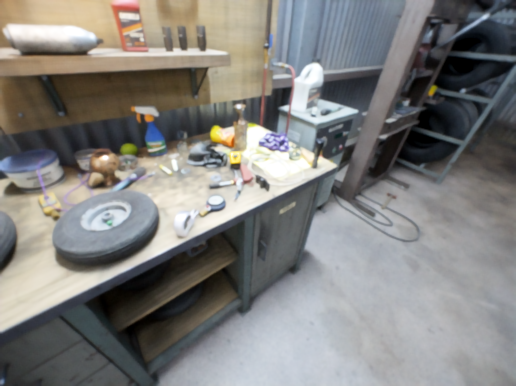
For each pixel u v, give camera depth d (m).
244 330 1.226
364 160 1.916
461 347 1.212
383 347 1.193
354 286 1.474
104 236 0.532
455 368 1.132
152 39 0.889
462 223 2.039
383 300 1.405
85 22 0.749
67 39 0.583
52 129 0.931
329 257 1.654
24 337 0.495
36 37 0.550
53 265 0.543
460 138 2.318
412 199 2.304
